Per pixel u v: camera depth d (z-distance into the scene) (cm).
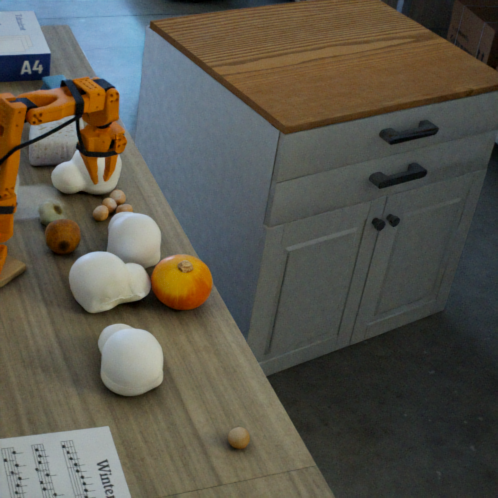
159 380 132.3
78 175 166.2
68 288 148.4
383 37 275.4
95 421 127.2
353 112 234.5
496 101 264.8
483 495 247.1
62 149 173.8
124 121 376.8
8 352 135.2
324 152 235.9
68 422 126.4
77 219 163.2
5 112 138.4
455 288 318.9
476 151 272.0
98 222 163.3
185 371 137.4
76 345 138.5
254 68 246.6
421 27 286.2
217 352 141.6
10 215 147.4
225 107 242.3
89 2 466.4
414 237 276.8
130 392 130.1
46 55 198.5
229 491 120.9
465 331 301.4
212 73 243.5
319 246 254.3
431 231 280.1
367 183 251.7
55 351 136.8
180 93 258.1
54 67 206.7
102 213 162.2
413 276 287.4
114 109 149.8
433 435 262.7
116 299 143.8
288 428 131.2
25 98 142.0
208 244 263.9
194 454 125.1
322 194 243.9
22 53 196.8
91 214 164.9
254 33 264.6
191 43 253.8
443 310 308.5
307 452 128.1
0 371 132.0
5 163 140.4
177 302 144.5
